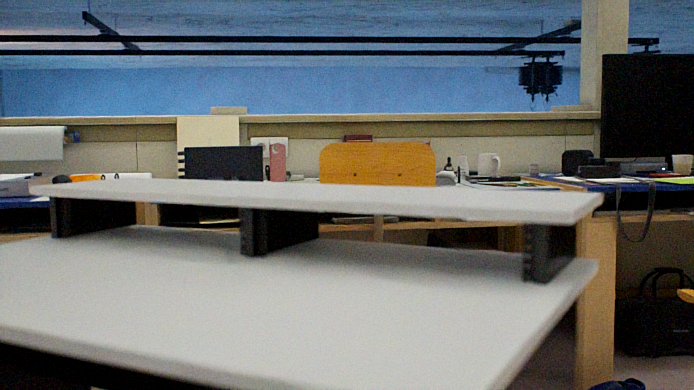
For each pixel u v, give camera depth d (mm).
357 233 2992
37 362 1449
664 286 3205
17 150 2677
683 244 3197
